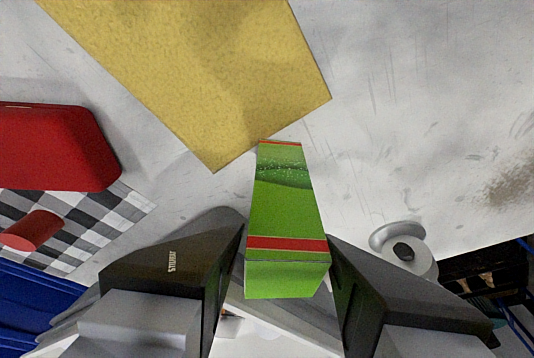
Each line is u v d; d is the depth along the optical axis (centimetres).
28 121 12.4
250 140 16.3
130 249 26.7
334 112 15.0
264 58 12.8
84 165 14.6
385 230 22.6
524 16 11.5
